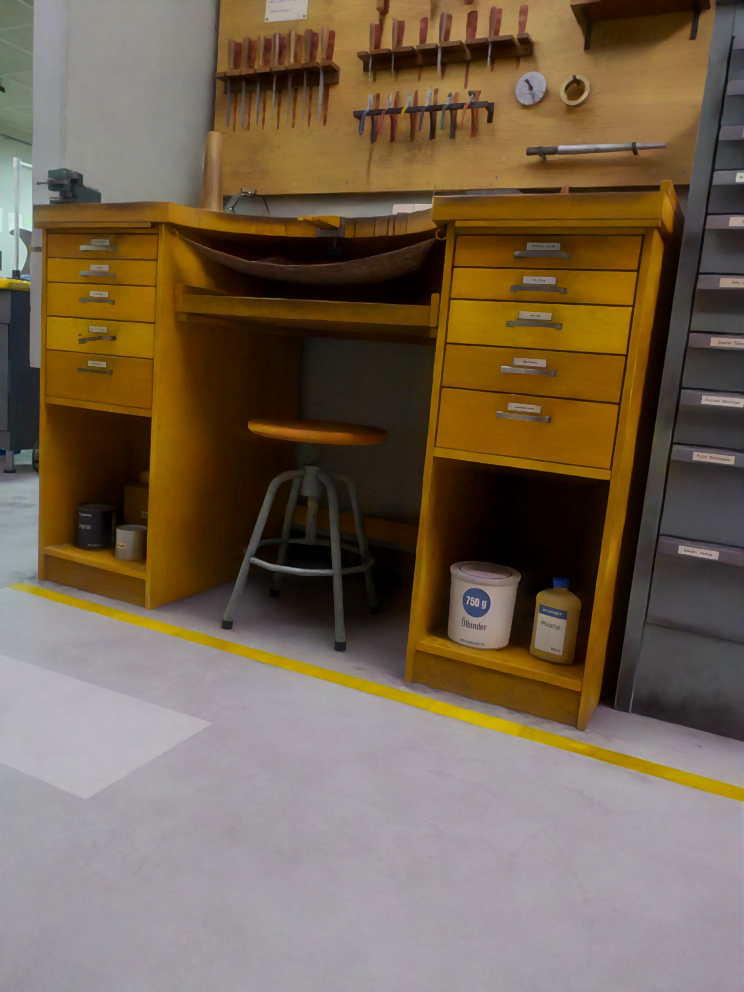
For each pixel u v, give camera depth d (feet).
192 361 6.295
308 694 4.959
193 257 6.118
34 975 2.602
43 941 2.752
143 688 4.844
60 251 6.276
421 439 7.429
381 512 7.712
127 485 7.216
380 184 7.241
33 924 2.827
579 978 2.790
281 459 7.749
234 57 7.683
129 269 5.973
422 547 5.110
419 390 7.382
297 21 7.437
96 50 6.606
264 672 5.245
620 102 6.233
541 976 2.785
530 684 4.913
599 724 4.881
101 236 6.063
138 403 6.084
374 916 3.016
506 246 4.644
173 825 3.482
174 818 3.535
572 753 4.471
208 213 5.871
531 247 4.576
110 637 5.635
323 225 5.614
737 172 4.391
